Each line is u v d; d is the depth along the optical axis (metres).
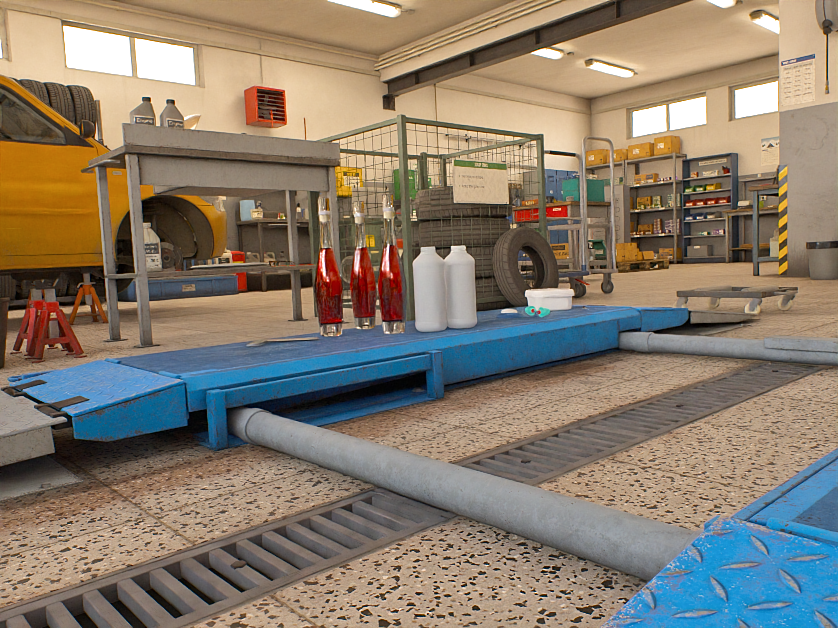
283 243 9.293
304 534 0.841
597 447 1.152
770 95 11.522
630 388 1.618
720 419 1.294
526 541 0.787
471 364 1.709
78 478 1.098
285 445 1.125
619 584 0.676
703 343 1.969
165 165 3.013
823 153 5.964
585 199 4.786
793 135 6.129
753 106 11.740
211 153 3.116
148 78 8.147
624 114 13.390
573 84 12.584
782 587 0.410
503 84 12.150
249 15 8.364
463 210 3.947
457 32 8.912
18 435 1.050
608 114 13.651
